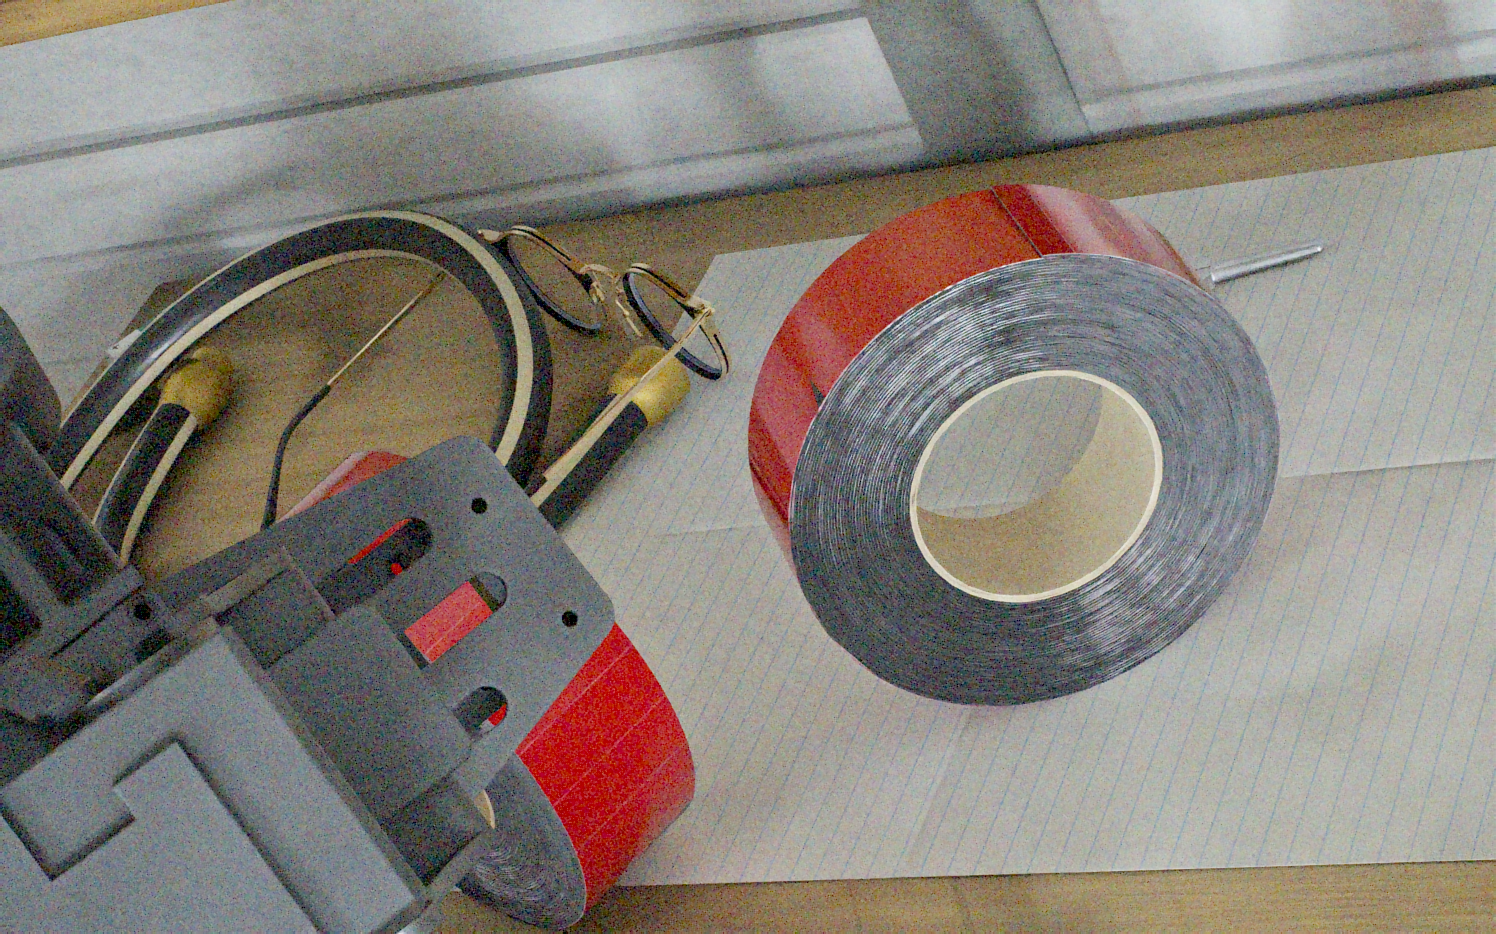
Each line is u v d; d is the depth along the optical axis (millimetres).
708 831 931
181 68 1269
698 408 1104
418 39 1219
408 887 450
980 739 915
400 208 1280
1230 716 881
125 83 1284
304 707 500
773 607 1001
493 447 1092
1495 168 1028
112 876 440
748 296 1147
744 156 1205
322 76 1247
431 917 463
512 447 1091
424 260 1167
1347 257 1023
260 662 507
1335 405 968
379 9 1216
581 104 1213
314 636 501
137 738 445
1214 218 1069
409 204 1277
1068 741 900
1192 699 893
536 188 1250
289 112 1271
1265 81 1107
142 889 441
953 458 1023
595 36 1190
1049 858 867
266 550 569
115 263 1354
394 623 572
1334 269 1021
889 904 879
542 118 1224
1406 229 1022
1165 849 852
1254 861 836
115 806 444
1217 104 1118
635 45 1194
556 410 1140
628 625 1023
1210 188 1083
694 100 1194
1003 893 864
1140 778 877
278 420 1212
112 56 1277
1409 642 876
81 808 443
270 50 1248
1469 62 1074
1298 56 1095
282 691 499
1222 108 1119
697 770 954
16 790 442
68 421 1218
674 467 1082
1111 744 892
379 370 1211
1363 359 979
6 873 438
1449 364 961
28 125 1318
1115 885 850
